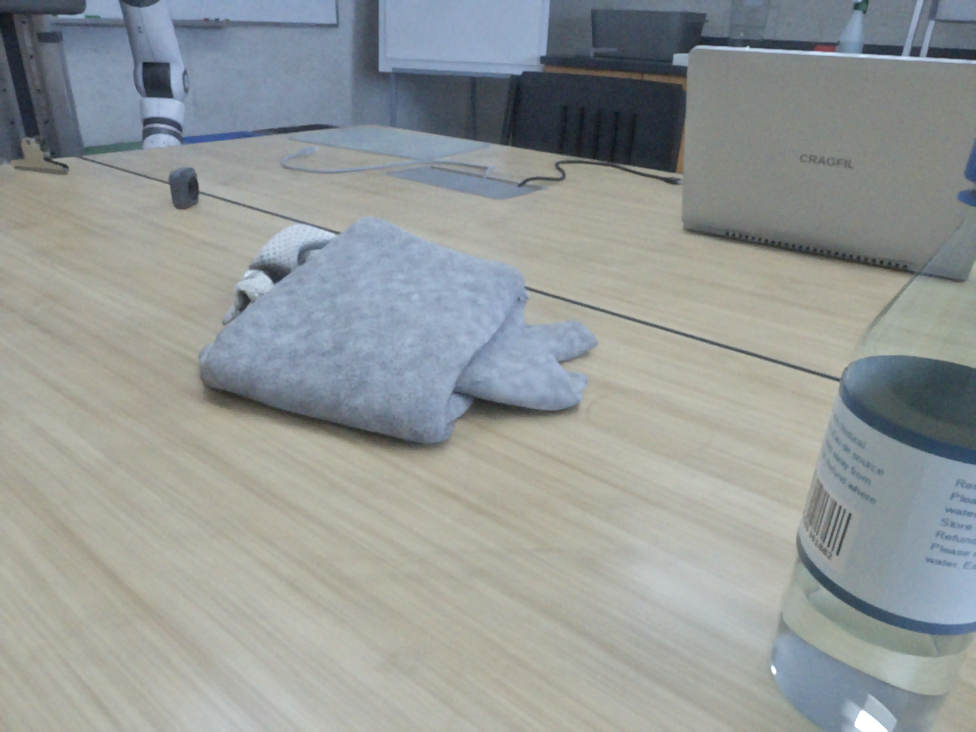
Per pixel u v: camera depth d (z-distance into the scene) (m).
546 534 0.363
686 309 0.661
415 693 0.275
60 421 0.443
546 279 0.723
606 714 0.270
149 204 0.935
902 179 0.734
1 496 0.374
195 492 0.383
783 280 0.749
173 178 0.895
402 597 0.320
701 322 0.633
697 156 0.845
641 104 1.573
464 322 0.461
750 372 0.544
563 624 0.309
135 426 0.441
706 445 0.446
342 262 0.496
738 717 0.271
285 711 0.266
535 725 0.264
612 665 0.290
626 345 0.581
